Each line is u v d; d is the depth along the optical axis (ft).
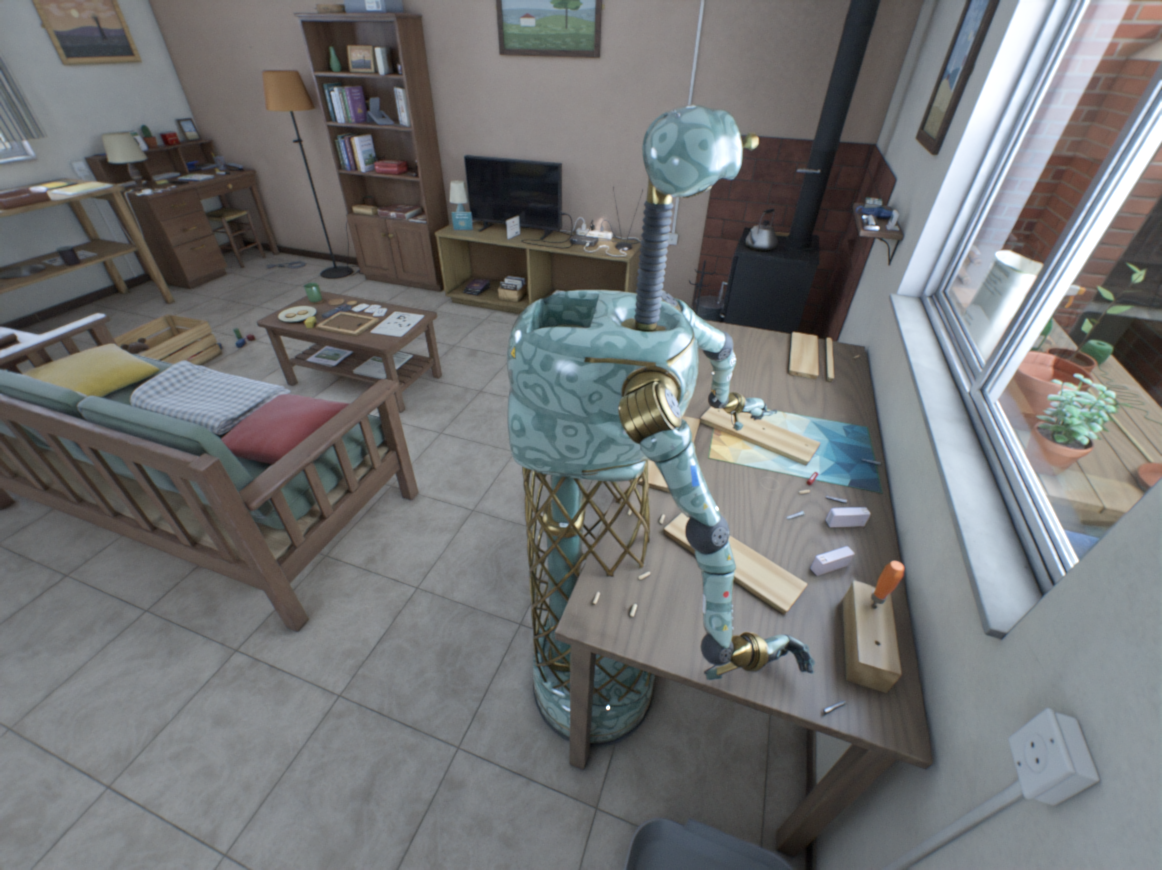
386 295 13.948
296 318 9.550
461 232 12.441
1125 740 1.781
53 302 12.658
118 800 4.766
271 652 5.923
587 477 3.275
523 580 6.744
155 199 12.727
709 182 2.288
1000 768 2.366
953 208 5.287
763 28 9.287
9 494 7.868
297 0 11.812
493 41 10.917
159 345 10.020
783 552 4.012
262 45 12.725
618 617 3.549
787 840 4.313
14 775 4.913
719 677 3.061
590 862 4.453
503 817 4.702
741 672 3.252
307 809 4.732
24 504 7.707
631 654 3.338
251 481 5.312
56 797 4.777
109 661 5.813
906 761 2.922
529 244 11.792
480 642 6.051
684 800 4.823
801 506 4.407
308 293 9.998
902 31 8.692
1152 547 1.857
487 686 5.644
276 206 15.513
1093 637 2.022
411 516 7.610
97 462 5.382
